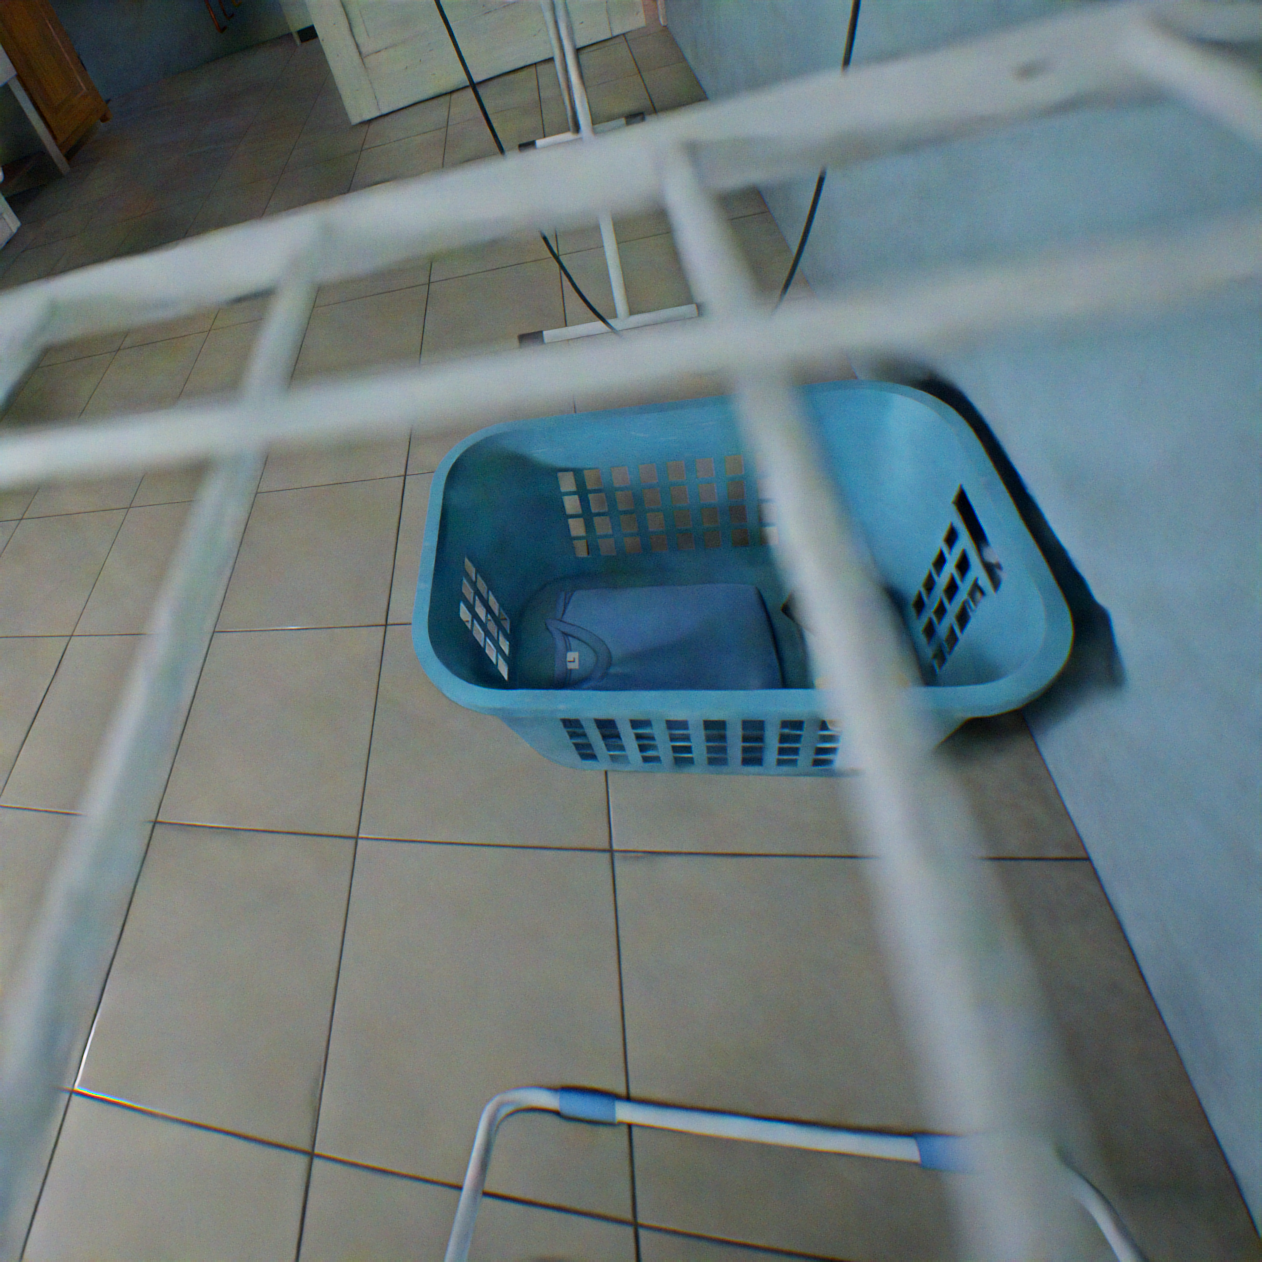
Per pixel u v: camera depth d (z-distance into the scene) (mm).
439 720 1010
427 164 2345
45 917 995
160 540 1498
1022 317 55
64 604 1461
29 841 1093
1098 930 612
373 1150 693
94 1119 793
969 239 712
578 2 2498
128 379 2030
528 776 912
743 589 959
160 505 1580
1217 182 398
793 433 75
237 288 165
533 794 894
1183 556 477
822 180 788
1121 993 578
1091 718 620
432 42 2621
